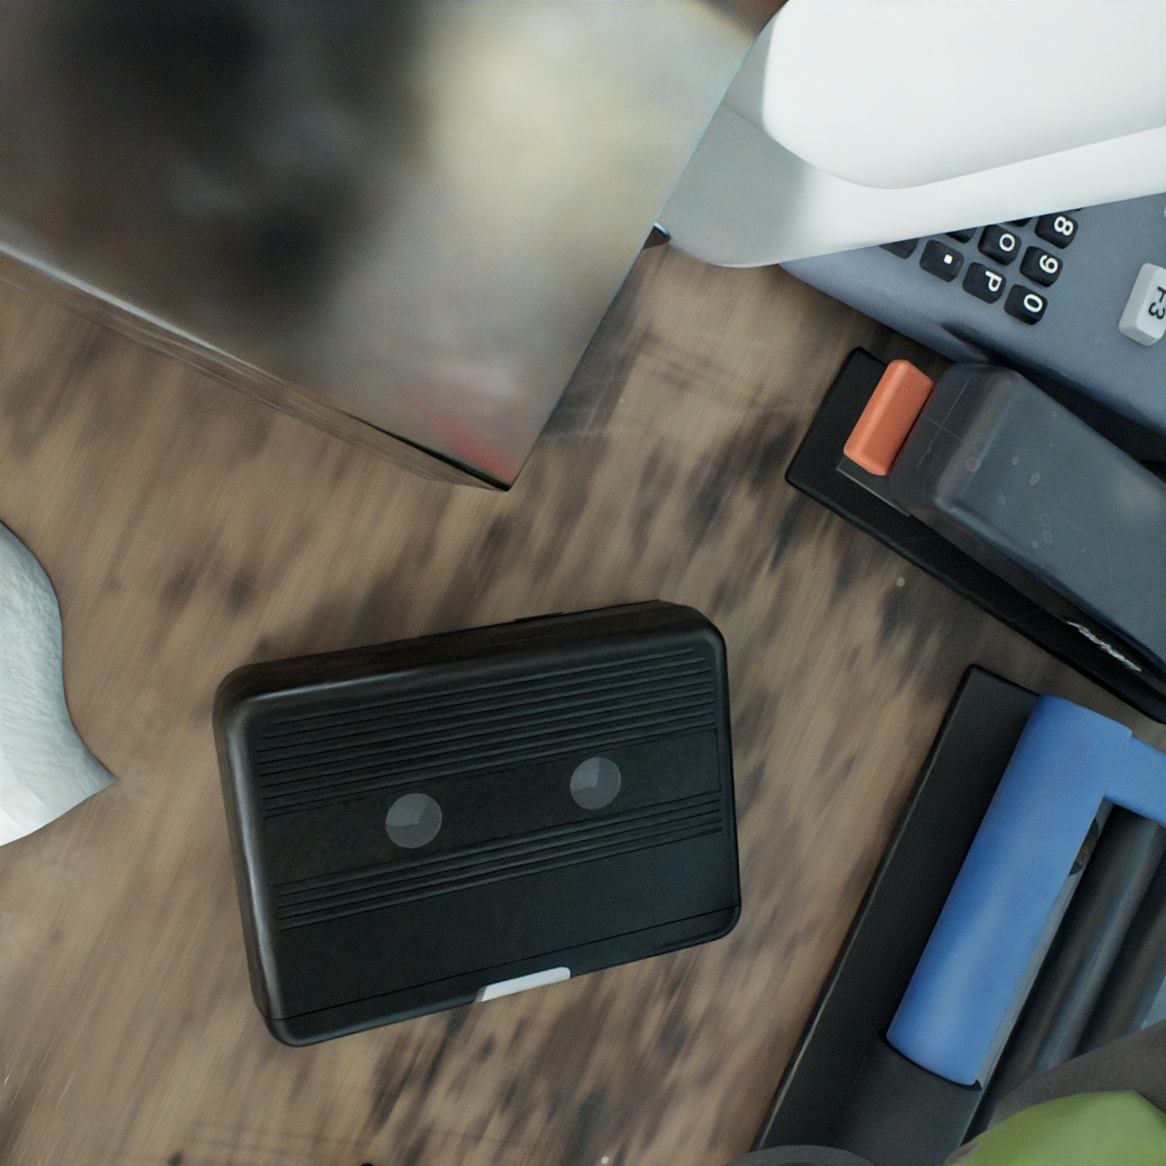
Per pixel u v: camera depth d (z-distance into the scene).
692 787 0.292
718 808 0.295
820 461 0.318
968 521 0.272
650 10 0.091
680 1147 0.343
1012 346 0.299
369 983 0.271
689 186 0.164
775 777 0.334
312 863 0.263
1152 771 0.291
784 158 0.141
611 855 0.287
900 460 0.282
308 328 0.135
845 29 0.088
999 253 0.289
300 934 0.264
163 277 0.132
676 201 0.172
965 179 0.126
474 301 0.125
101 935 0.279
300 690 0.257
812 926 0.346
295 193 0.116
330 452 0.279
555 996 0.322
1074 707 0.269
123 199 0.122
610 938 0.290
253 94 0.106
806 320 0.315
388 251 0.121
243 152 0.113
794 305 0.313
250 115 0.108
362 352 0.137
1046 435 0.274
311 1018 0.268
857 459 0.288
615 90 0.098
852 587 0.333
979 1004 0.267
